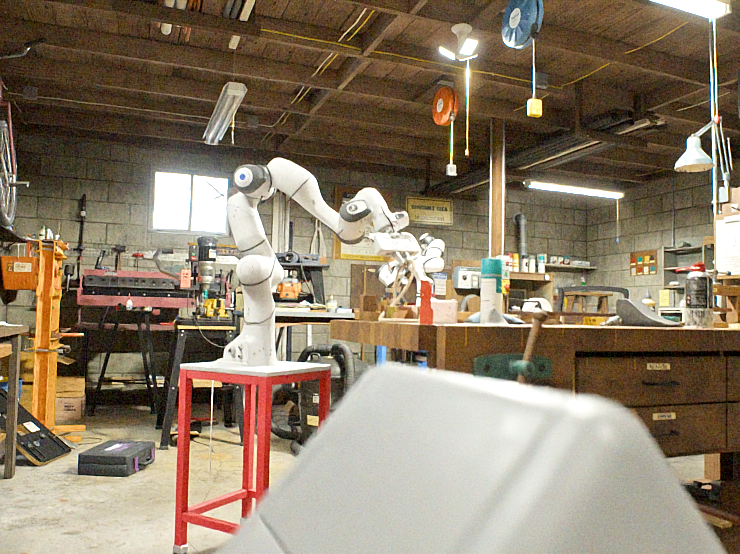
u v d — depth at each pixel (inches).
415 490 16.10
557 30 142.36
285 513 20.52
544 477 13.04
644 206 273.75
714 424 79.72
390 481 17.31
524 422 14.91
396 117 205.81
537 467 13.40
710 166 105.10
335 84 172.71
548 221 300.61
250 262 82.03
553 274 273.79
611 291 148.15
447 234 279.58
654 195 268.78
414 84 181.95
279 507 21.19
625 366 74.55
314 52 161.26
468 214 284.35
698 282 88.11
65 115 212.16
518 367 60.42
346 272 260.96
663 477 13.41
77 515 102.41
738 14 131.01
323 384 87.94
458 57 133.60
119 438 165.91
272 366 83.83
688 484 102.11
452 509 14.42
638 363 75.34
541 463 13.40
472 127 216.51
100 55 165.01
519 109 195.26
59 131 224.93
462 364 60.71
